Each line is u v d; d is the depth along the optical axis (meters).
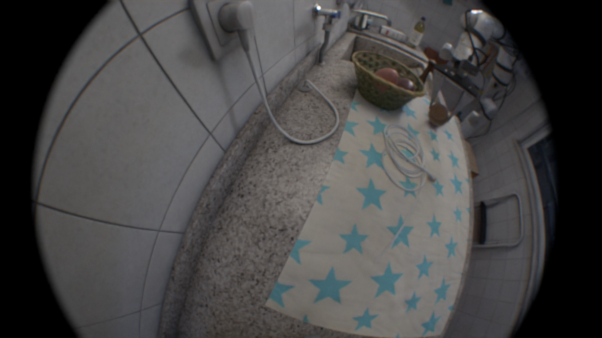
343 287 0.198
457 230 0.207
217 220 0.239
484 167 0.661
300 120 0.300
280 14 0.148
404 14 0.466
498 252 0.343
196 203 0.197
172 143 0.124
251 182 0.259
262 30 0.146
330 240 0.223
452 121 0.314
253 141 0.268
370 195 0.244
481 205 0.602
